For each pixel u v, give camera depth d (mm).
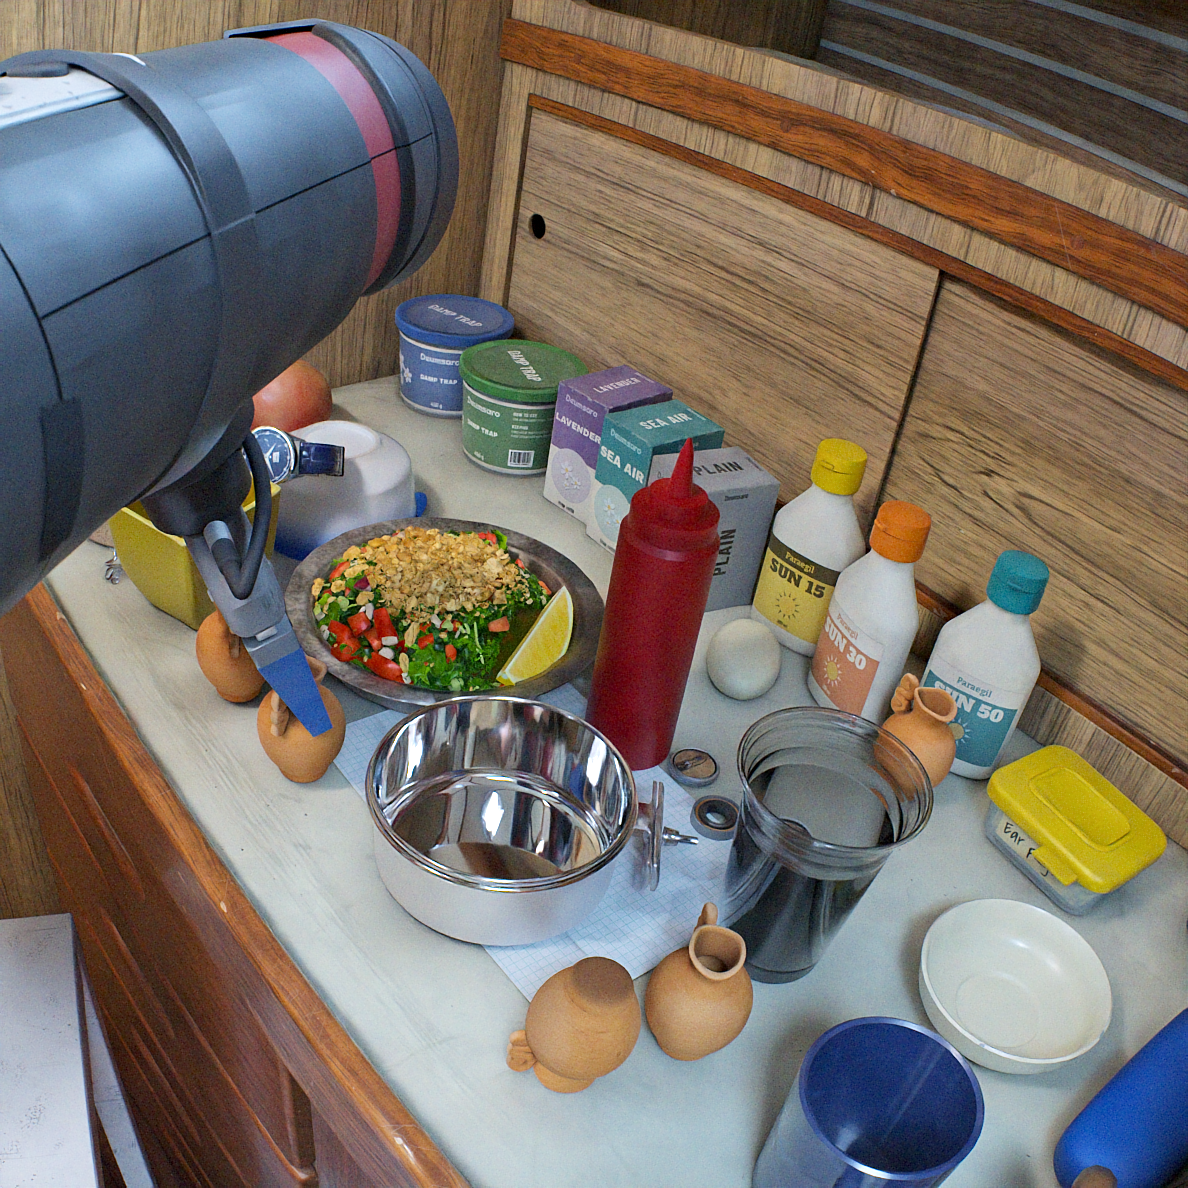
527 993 547
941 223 707
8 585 165
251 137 220
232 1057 673
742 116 795
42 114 175
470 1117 486
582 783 646
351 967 546
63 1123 589
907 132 704
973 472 765
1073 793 654
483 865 612
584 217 979
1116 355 655
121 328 175
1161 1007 576
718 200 857
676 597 616
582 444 891
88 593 760
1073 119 927
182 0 769
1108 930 623
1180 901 648
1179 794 682
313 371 931
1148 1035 559
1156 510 663
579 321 1024
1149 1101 479
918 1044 453
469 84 981
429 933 571
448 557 733
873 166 725
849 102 730
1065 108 933
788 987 570
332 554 780
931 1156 448
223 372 213
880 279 766
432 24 921
